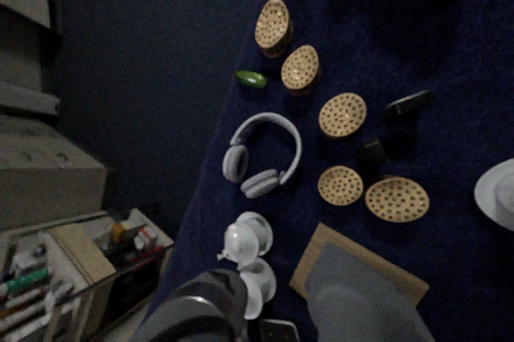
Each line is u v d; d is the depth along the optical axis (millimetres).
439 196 279
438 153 276
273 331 402
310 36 353
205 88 1328
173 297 133
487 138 257
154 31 1553
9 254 1064
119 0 1732
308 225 372
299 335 386
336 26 332
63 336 941
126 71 1788
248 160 431
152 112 1649
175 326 101
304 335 389
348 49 324
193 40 1355
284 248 402
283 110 385
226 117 461
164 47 1511
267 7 348
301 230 380
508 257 257
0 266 1335
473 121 262
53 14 2173
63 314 895
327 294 274
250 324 452
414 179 289
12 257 1078
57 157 1755
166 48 1501
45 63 2484
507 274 259
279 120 357
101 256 1042
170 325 105
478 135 260
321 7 343
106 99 1995
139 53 1672
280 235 405
